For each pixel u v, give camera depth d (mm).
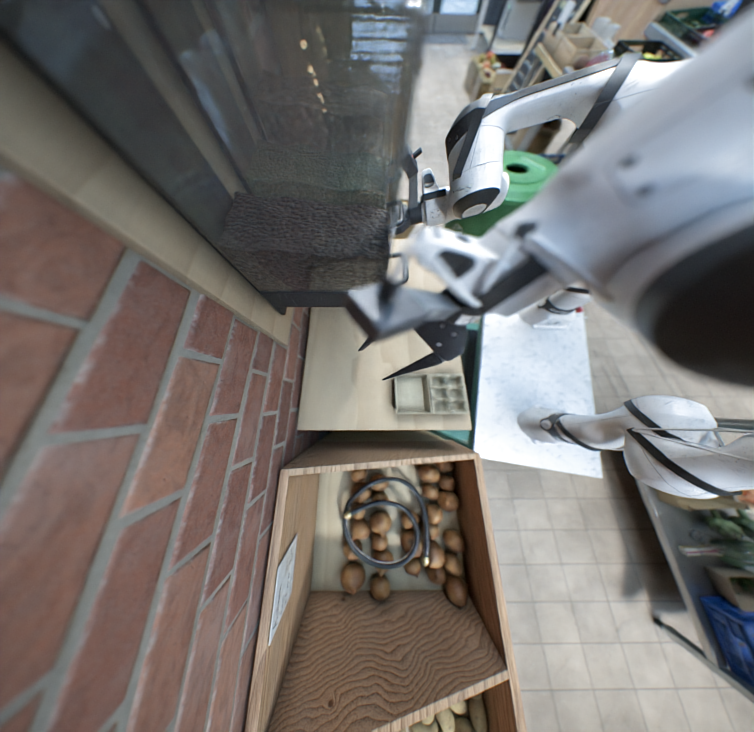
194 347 257
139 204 185
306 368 638
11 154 119
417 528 643
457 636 520
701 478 336
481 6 3435
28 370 132
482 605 558
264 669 362
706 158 86
